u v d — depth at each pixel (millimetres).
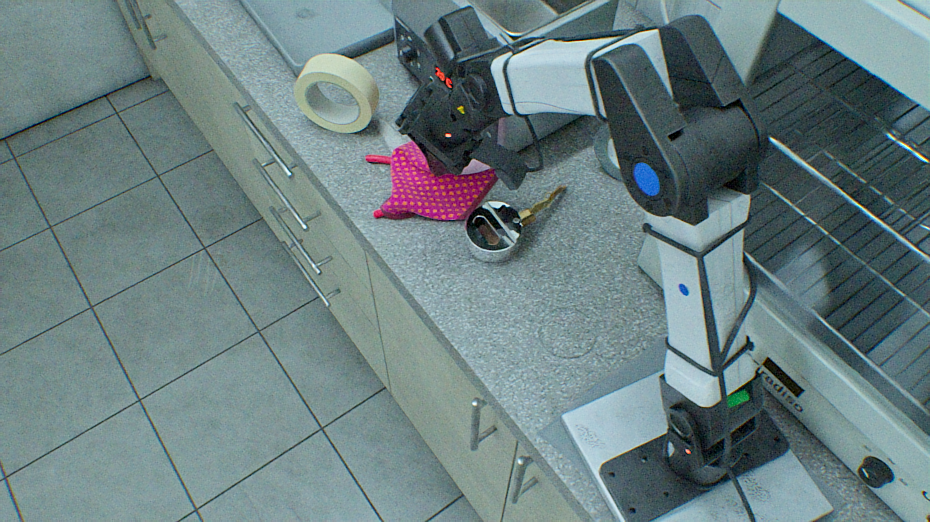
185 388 1814
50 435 1747
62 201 2145
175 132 2299
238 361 1856
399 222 965
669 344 649
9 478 1690
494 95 704
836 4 504
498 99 700
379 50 1154
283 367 1847
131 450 1727
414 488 1676
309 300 1956
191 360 1857
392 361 1436
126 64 2360
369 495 1668
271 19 1191
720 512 739
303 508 1651
